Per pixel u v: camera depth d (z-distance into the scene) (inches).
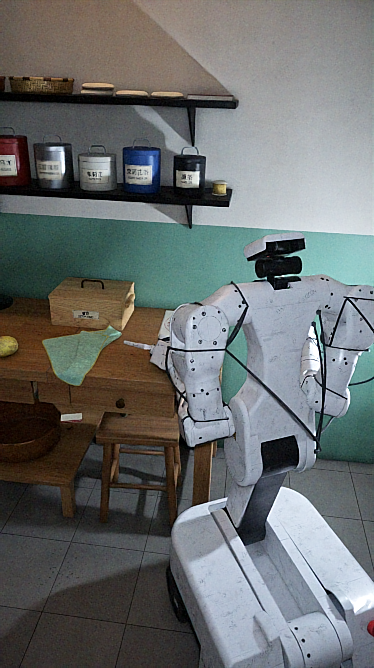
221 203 69.15
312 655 50.14
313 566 58.50
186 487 89.95
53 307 78.95
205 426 48.15
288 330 48.73
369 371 88.28
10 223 84.42
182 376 46.54
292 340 49.30
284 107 71.30
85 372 67.33
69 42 71.08
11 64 73.33
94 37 70.40
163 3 67.53
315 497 88.71
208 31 68.32
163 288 86.19
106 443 75.96
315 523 64.34
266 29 67.36
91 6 68.75
